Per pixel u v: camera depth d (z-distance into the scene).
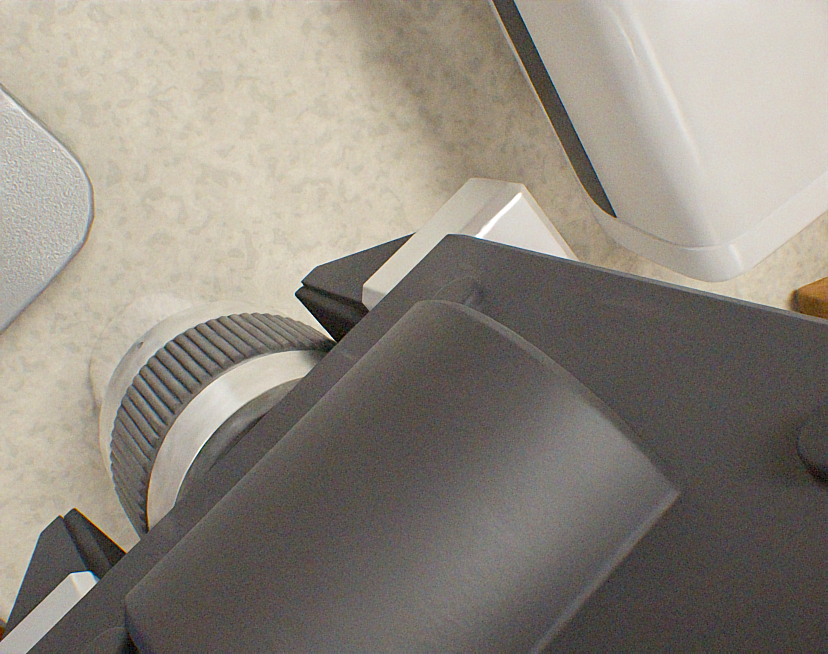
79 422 0.222
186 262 0.224
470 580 0.075
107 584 0.119
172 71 0.215
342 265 0.168
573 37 0.192
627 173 0.204
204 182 0.222
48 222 0.202
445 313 0.086
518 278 0.113
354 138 0.232
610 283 0.103
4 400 0.216
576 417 0.078
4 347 0.214
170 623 0.078
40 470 0.221
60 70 0.208
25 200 0.199
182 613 0.078
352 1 0.226
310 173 0.230
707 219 0.201
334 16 0.226
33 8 0.204
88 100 0.211
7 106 0.195
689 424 0.083
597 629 0.074
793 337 0.083
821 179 0.207
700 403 0.084
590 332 0.099
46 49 0.206
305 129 0.228
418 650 0.074
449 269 0.124
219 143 0.222
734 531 0.073
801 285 0.287
